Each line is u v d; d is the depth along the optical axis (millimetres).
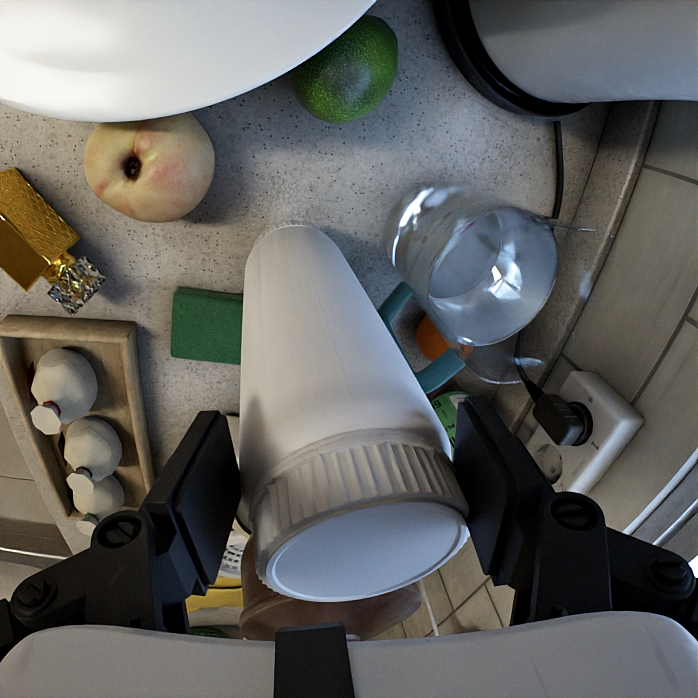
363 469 87
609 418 261
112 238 283
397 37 233
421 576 110
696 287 219
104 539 66
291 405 106
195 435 93
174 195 214
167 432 404
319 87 187
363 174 289
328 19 154
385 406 101
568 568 50
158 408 384
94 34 138
